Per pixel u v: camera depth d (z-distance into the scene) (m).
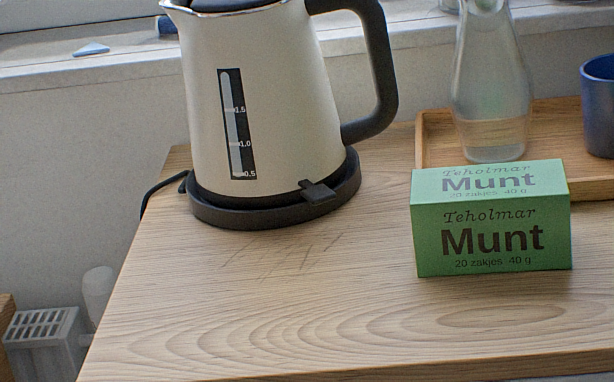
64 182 1.313
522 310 0.862
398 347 0.841
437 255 0.913
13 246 1.360
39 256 1.365
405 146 1.165
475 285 0.904
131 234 1.342
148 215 1.105
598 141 1.056
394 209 1.042
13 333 1.317
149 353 0.883
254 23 0.976
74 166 1.302
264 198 1.035
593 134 1.058
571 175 1.043
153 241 1.054
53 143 1.289
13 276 1.381
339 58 1.218
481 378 0.822
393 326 0.868
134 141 1.282
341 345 0.855
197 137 1.050
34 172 1.309
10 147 1.295
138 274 1.000
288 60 0.998
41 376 1.323
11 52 1.293
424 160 1.108
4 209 1.336
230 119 1.010
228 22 0.976
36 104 1.267
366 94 1.236
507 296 0.883
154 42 1.250
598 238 0.943
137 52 1.228
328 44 1.174
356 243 0.994
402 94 1.234
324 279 0.946
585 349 0.806
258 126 1.009
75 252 1.359
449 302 0.887
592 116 1.049
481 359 0.814
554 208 0.879
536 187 0.888
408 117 1.246
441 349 0.831
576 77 1.212
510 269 0.911
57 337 1.296
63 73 1.209
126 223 1.335
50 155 1.297
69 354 1.305
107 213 1.330
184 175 1.174
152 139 1.279
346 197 1.065
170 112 1.261
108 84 1.250
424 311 0.880
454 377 0.823
